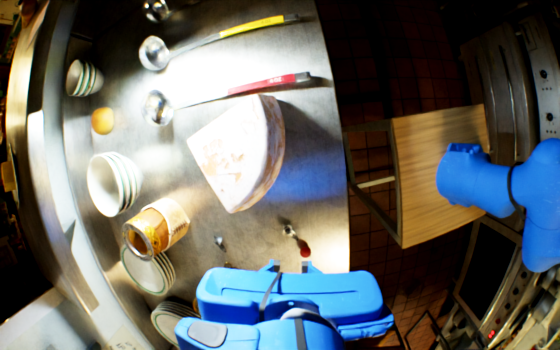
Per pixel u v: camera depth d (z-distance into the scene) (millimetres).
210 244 416
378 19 1029
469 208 427
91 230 383
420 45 1013
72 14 264
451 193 385
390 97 1119
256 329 104
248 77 347
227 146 293
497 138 720
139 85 377
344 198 362
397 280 1319
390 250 1285
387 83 1106
